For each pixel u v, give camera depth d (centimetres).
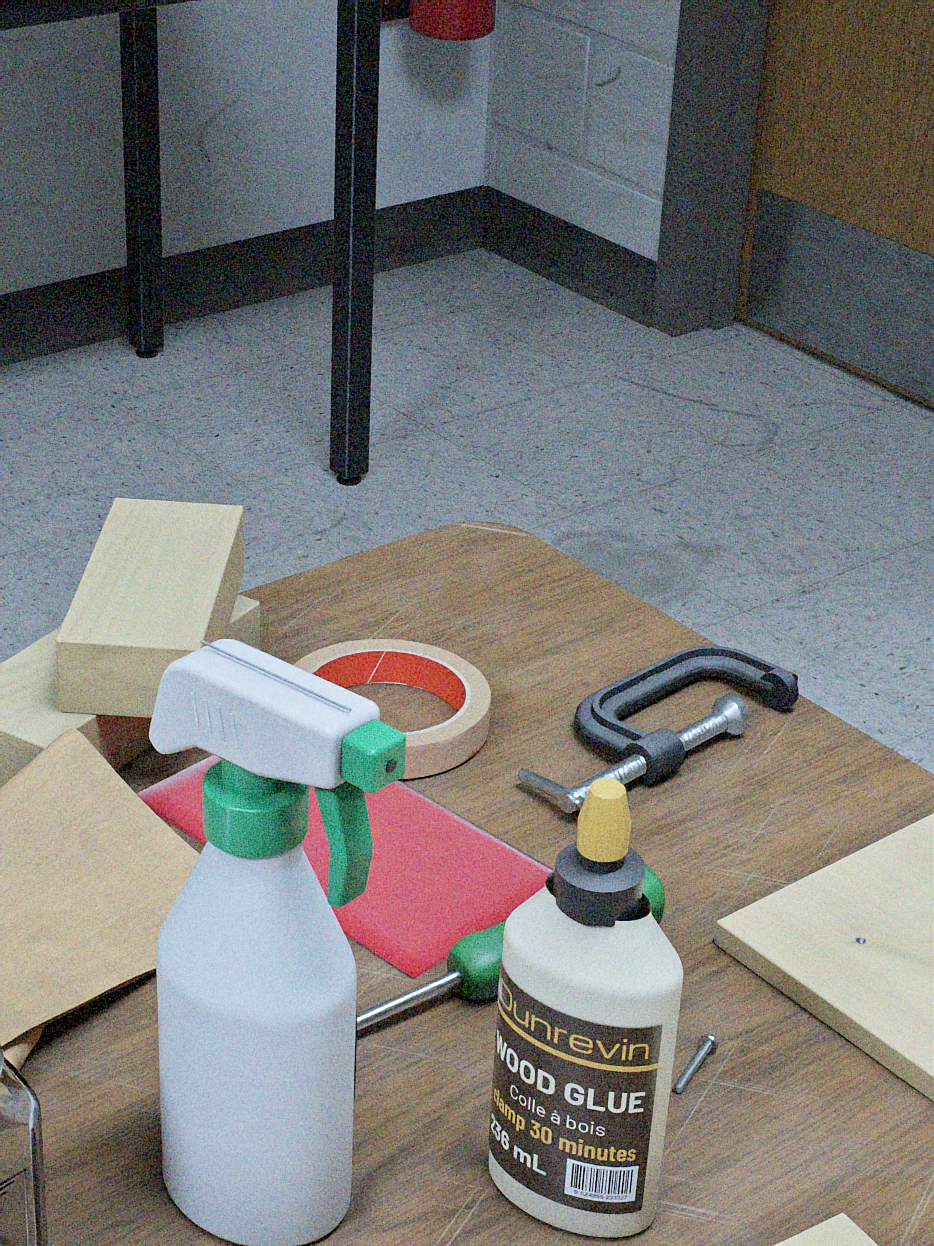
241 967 74.7
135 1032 89.9
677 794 106.0
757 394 327.9
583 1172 79.8
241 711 71.3
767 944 94.6
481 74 359.9
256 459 302.4
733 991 93.7
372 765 68.7
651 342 342.7
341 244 280.9
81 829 97.5
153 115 312.1
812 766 108.6
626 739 107.4
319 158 346.5
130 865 97.0
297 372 327.4
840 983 92.6
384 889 98.3
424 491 296.4
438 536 127.1
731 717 109.4
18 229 318.3
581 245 355.6
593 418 318.3
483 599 121.2
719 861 101.6
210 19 323.9
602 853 74.8
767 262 340.7
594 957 75.8
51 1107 86.0
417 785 105.7
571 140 350.9
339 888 72.1
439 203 365.3
